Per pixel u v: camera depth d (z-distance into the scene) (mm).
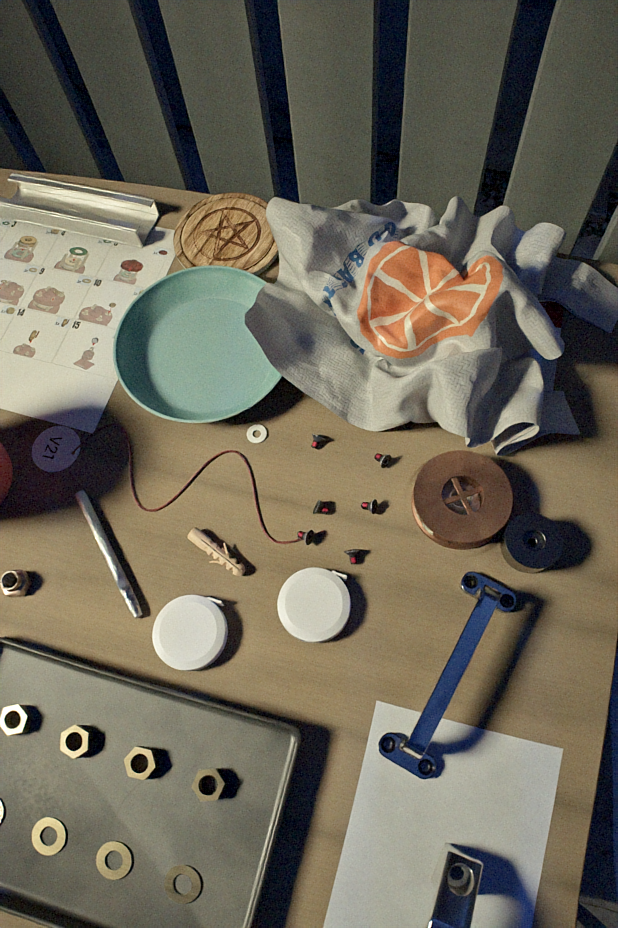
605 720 423
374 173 723
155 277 573
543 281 514
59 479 508
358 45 572
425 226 544
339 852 404
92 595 473
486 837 402
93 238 593
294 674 445
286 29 573
